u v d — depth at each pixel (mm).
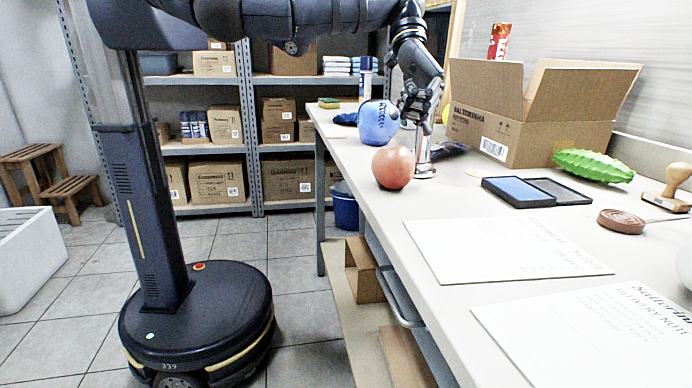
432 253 426
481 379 269
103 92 921
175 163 2343
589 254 431
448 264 405
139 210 1054
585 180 683
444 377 412
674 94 665
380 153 590
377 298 1339
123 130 947
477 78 805
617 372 274
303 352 1395
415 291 378
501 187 602
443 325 321
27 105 2291
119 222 2283
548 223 512
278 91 2552
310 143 2333
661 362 283
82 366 1315
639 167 718
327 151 2818
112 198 2209
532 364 279
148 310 1217
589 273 394
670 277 395
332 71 2257
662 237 480
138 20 778
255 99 2541
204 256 2005
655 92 698
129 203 1044
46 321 1521
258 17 534
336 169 2488
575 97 681
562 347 295
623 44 755
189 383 1129
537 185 645
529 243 452
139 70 980
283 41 1071
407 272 399
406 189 622
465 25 1353
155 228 1101
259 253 2045
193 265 1479
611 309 340
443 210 545
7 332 1460
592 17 822
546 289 371
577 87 669
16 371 1290
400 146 590
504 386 264
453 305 345
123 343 1116
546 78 646
